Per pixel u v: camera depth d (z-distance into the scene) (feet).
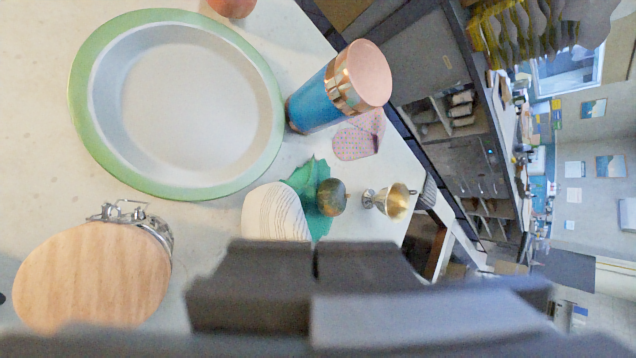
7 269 0.541
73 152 0.639
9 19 0.527
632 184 12.507
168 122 0.790
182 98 0.816
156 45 0.746
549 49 3.114
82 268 0.412
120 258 0.455
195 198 0.816
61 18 0.594
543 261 11.409
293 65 1.145
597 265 10.442
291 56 1.136
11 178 0.546
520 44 3.355
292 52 1.139
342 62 0.661
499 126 4.523
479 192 6.811
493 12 2.788
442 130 5.770
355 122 1.433
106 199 0.699
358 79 0.673
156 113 0.765
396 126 6.703
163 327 0.807
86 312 0.413
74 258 0.404
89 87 0.612
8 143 0.540
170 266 0.548
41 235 0.590
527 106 11.003
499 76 4.487
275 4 1.066
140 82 0.728
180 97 0.811
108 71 0.652
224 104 0.915
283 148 1.124
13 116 0.544
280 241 0.180
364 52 0.689
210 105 0.880
